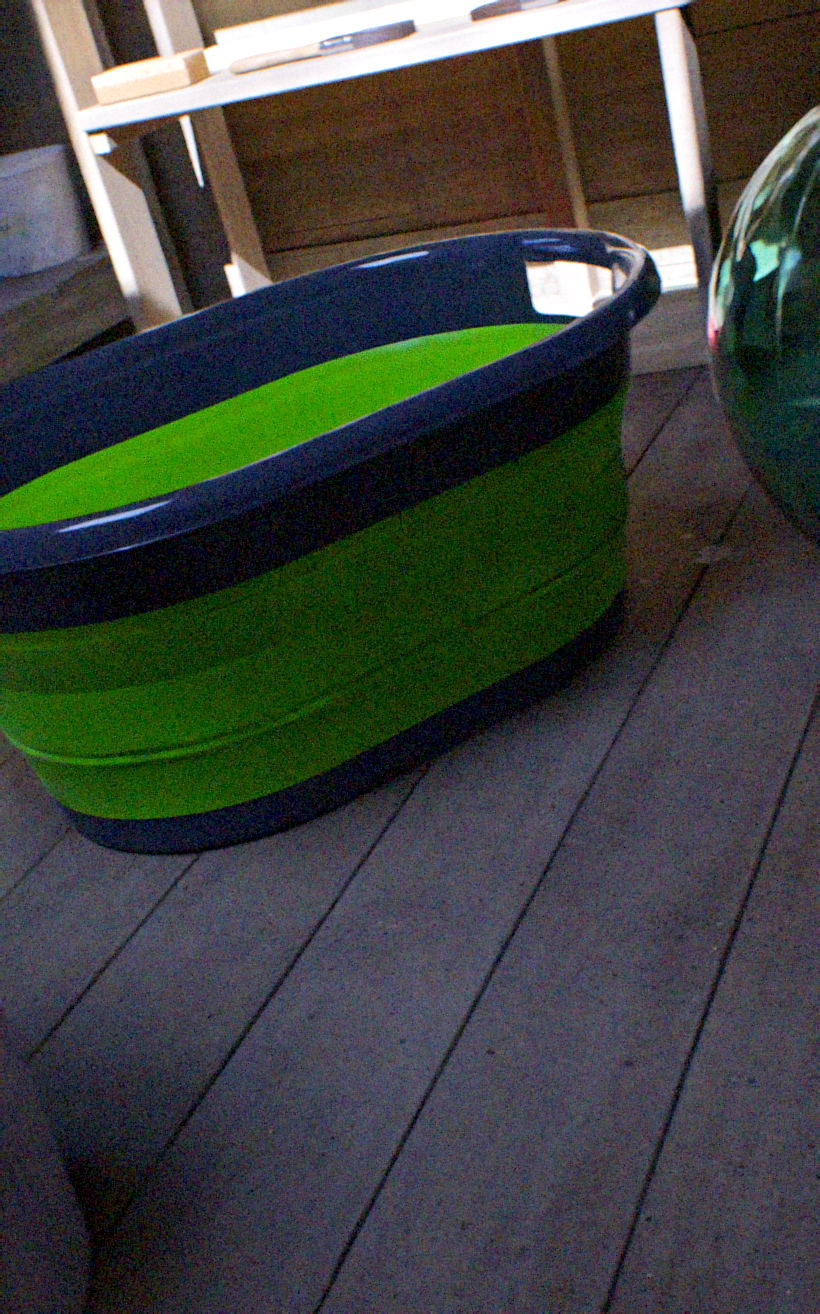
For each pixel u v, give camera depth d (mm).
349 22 1659
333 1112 773
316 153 1936
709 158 1467
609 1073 752
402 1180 722
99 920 976
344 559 930
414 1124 757
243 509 848
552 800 975
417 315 1267
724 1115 711
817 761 945
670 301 1627
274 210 1999
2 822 1122
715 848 891
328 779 1008
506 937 863
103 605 887
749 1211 661
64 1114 820
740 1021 762
